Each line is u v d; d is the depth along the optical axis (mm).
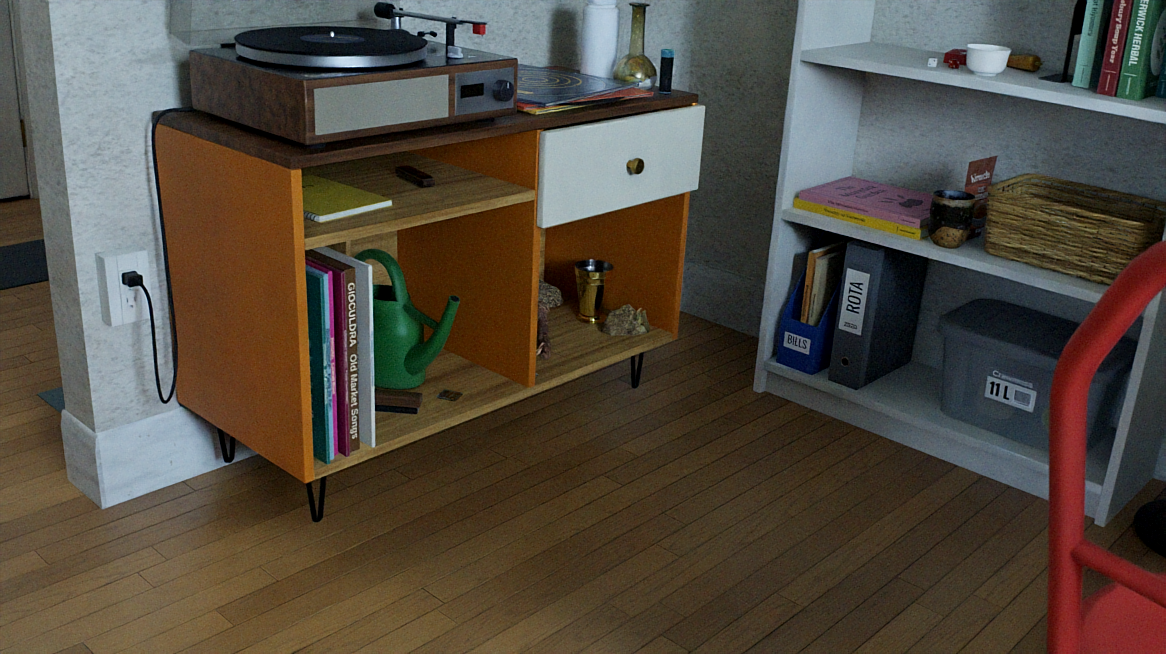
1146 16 1909
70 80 1771
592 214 2107
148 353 2007
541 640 1733
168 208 1914
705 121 2894
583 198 2076
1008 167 2367
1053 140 2288
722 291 2973
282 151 1654
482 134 1877
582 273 2431
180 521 1995
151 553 1899
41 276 3090
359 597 1813
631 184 2165
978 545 2044
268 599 1797
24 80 3648
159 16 1847
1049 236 2153
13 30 3588
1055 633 934
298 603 1791
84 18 1759
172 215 1910
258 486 2119
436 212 1852
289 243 1678
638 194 2190
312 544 1947
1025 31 2275
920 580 1932
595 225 2529
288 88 1637
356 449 1887
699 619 1800
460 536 1991
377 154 1732
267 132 1707
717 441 2375
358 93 1677
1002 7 2296
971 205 2199
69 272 1891
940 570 1963
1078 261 2178
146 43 1845
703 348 2847
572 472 2222
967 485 2250
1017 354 2181
